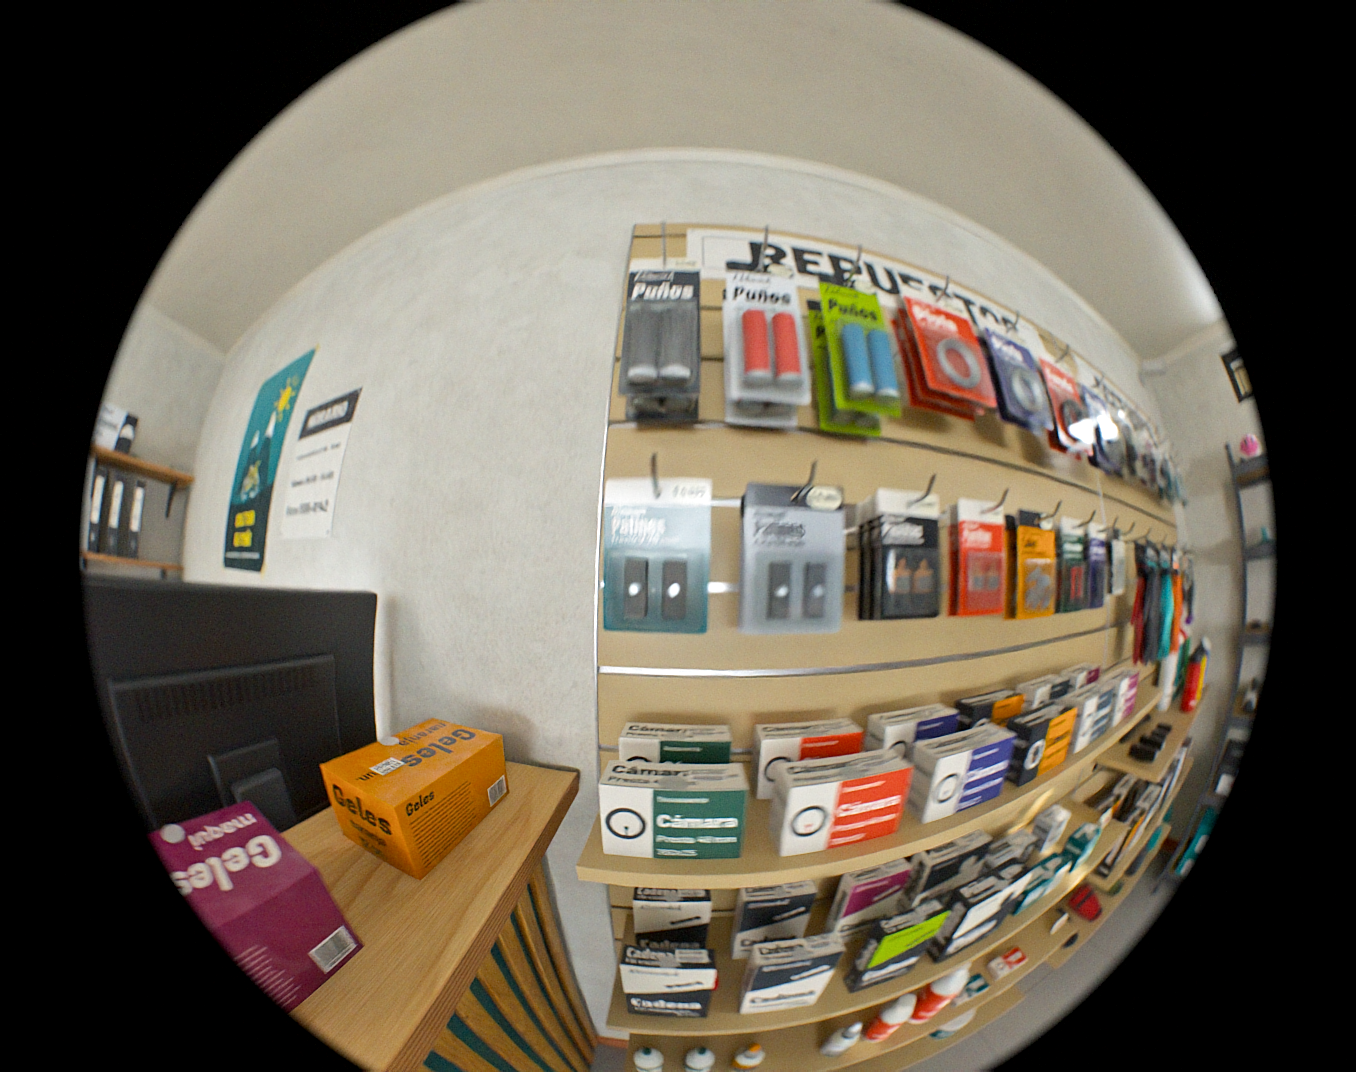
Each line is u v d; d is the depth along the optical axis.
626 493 0.300
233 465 0.476
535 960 0.258
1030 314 0.467
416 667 0.420
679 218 0.483
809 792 0.210
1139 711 0.180
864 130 0.324
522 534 0.433
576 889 0.386
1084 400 0.336
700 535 0.299
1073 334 0.467
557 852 0.394
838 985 0.187
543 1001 0.213
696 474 0.417
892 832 0.206
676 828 0.212
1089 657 0.378
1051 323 0.467
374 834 0.151
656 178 0.502
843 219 0.484
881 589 0.288
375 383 0.465
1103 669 0.372
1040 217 0.291
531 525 0.434
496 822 0.256
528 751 0.409
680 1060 0.157
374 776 0.179
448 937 0.105
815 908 0.351
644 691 0.397
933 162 0.336
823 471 0.416
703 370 0.430
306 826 0.132
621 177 0.506
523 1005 0.180
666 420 0.389
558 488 0.438
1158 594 0.263
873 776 0.211
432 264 0.493
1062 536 0.287
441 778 0.213
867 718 0.388
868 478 0.414
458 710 0.415
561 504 0.436
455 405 0.453
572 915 0.380
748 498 0.298
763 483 0.298
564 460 0.441
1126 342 0.443
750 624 0.299
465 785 0.242
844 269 0.444
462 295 0.477
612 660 0.401
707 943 0.303
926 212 0.498
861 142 0.366
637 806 0.214
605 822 0.213
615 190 0.499
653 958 0.195
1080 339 0.466
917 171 0.390
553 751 0.409
